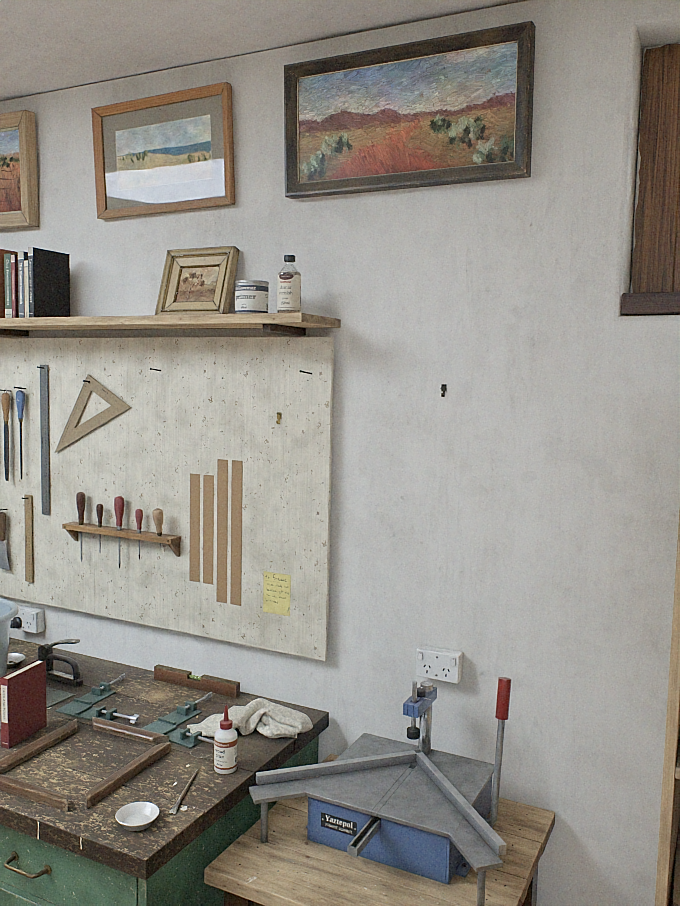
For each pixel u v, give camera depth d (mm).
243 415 2265
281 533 2238
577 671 1930
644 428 1819
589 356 1860
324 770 1871
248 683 2372
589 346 1858
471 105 1909
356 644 2198
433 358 2035
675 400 1785
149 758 1898
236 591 2321
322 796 1778
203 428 2332
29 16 2015
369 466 2139
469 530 2026
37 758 1924
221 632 2358
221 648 2407
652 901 1890
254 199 2238
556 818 1980
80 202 2527
